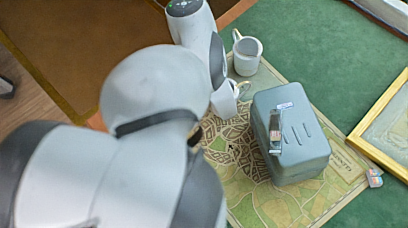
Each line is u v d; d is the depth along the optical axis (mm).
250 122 1009
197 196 335
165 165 347
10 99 1829
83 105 1791
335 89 1058
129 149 353
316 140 855
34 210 328
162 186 333
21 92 1844
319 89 1060
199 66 458
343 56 1106
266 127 876
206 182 348
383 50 1108
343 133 998
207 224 329
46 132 352
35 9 2076
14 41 1982
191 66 429
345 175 946
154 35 1959
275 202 924
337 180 942
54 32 1998
